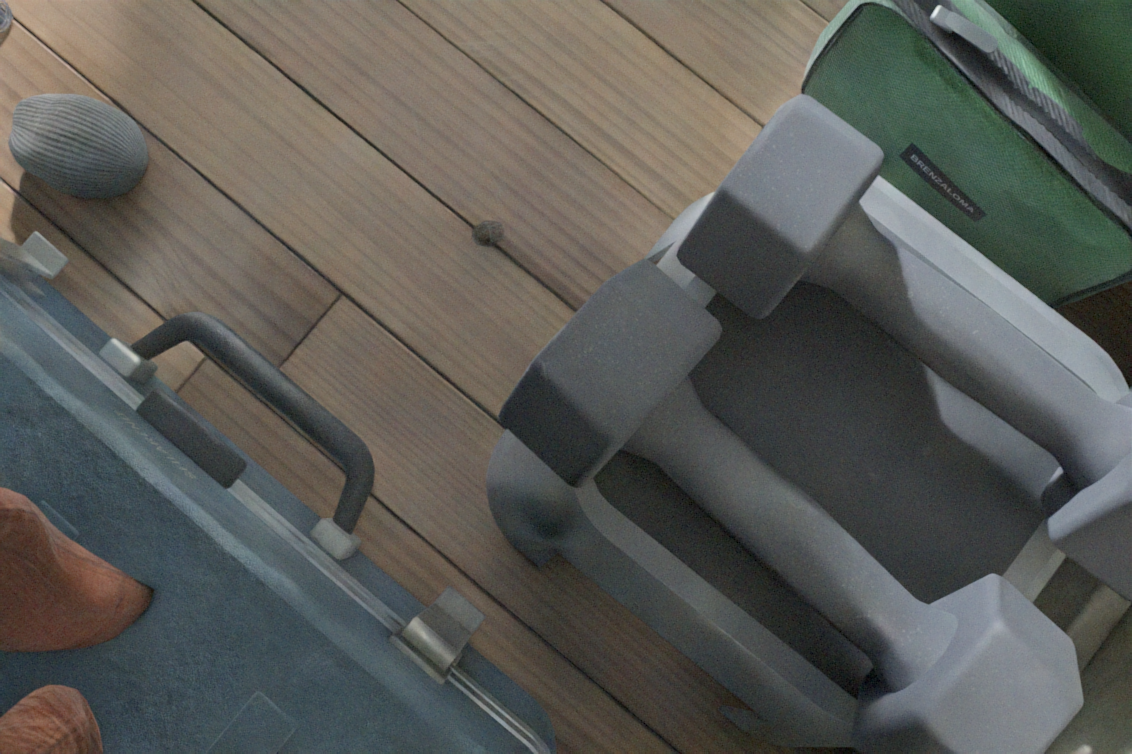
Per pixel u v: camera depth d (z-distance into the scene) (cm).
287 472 66.8
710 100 69.7
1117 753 44.9
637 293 40.2
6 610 43.1
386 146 69.2
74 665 44.5
